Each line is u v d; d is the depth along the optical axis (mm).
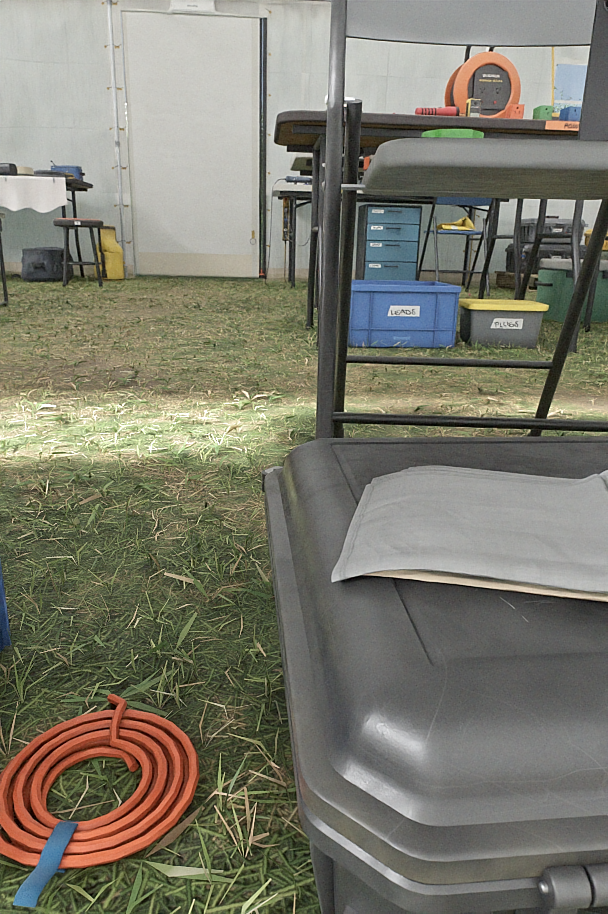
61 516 884
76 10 5009
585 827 234
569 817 237
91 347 2181
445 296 2311
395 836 229
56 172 4731
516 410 1514
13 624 638
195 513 880
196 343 2343
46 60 5100
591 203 5720
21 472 1042
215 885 387
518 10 908
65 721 494
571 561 319
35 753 463
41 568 718
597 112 637
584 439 585
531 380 1854
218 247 5620
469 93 2384
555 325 3055
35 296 3903
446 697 249
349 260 1002
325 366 795
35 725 508
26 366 1798
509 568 312
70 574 734
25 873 391
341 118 851
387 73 5294
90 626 638
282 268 5708
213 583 723
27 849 400
